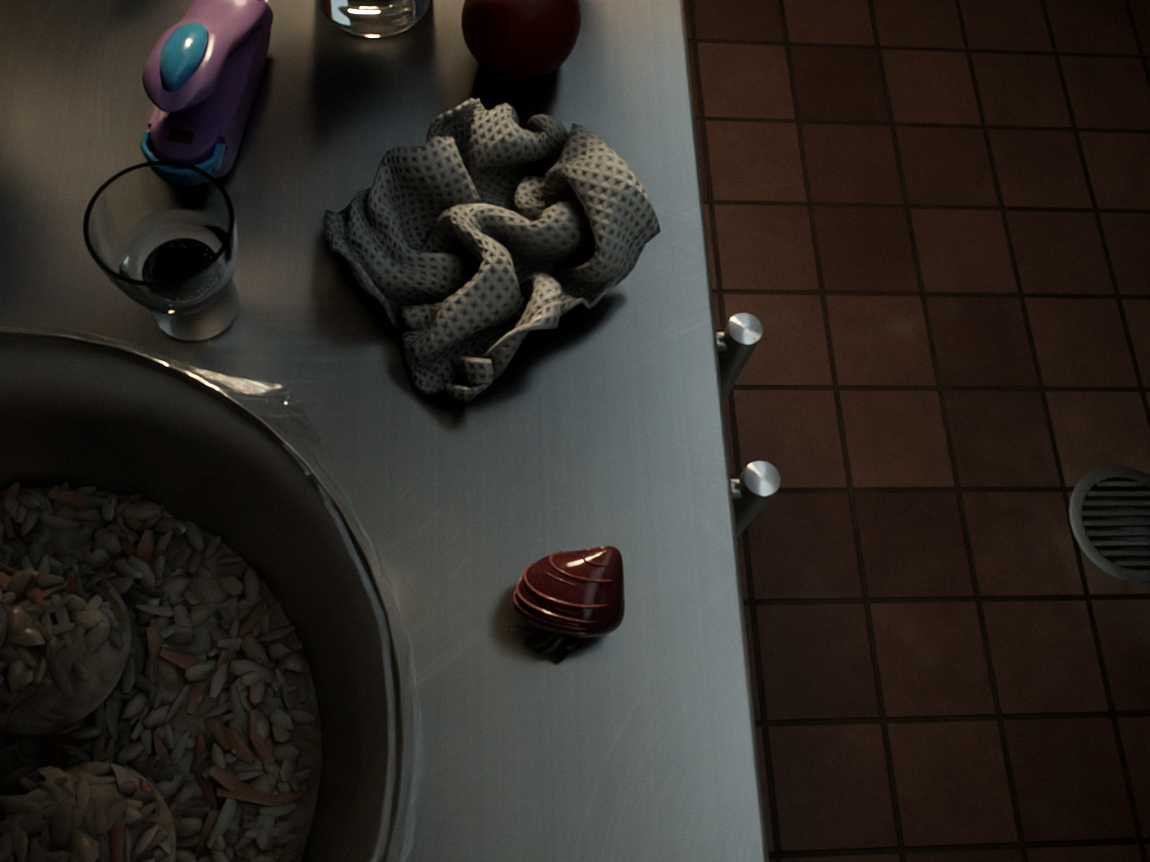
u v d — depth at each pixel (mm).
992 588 1473
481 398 528
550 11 554
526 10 550
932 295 1639
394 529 500
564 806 462
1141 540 1520
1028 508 1522
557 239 519
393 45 603
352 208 537
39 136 560
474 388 505
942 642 1438
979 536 1500
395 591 489
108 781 391
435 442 518
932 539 1492
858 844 1333
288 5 606
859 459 1526
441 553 498
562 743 471
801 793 1349
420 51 603
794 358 1577
